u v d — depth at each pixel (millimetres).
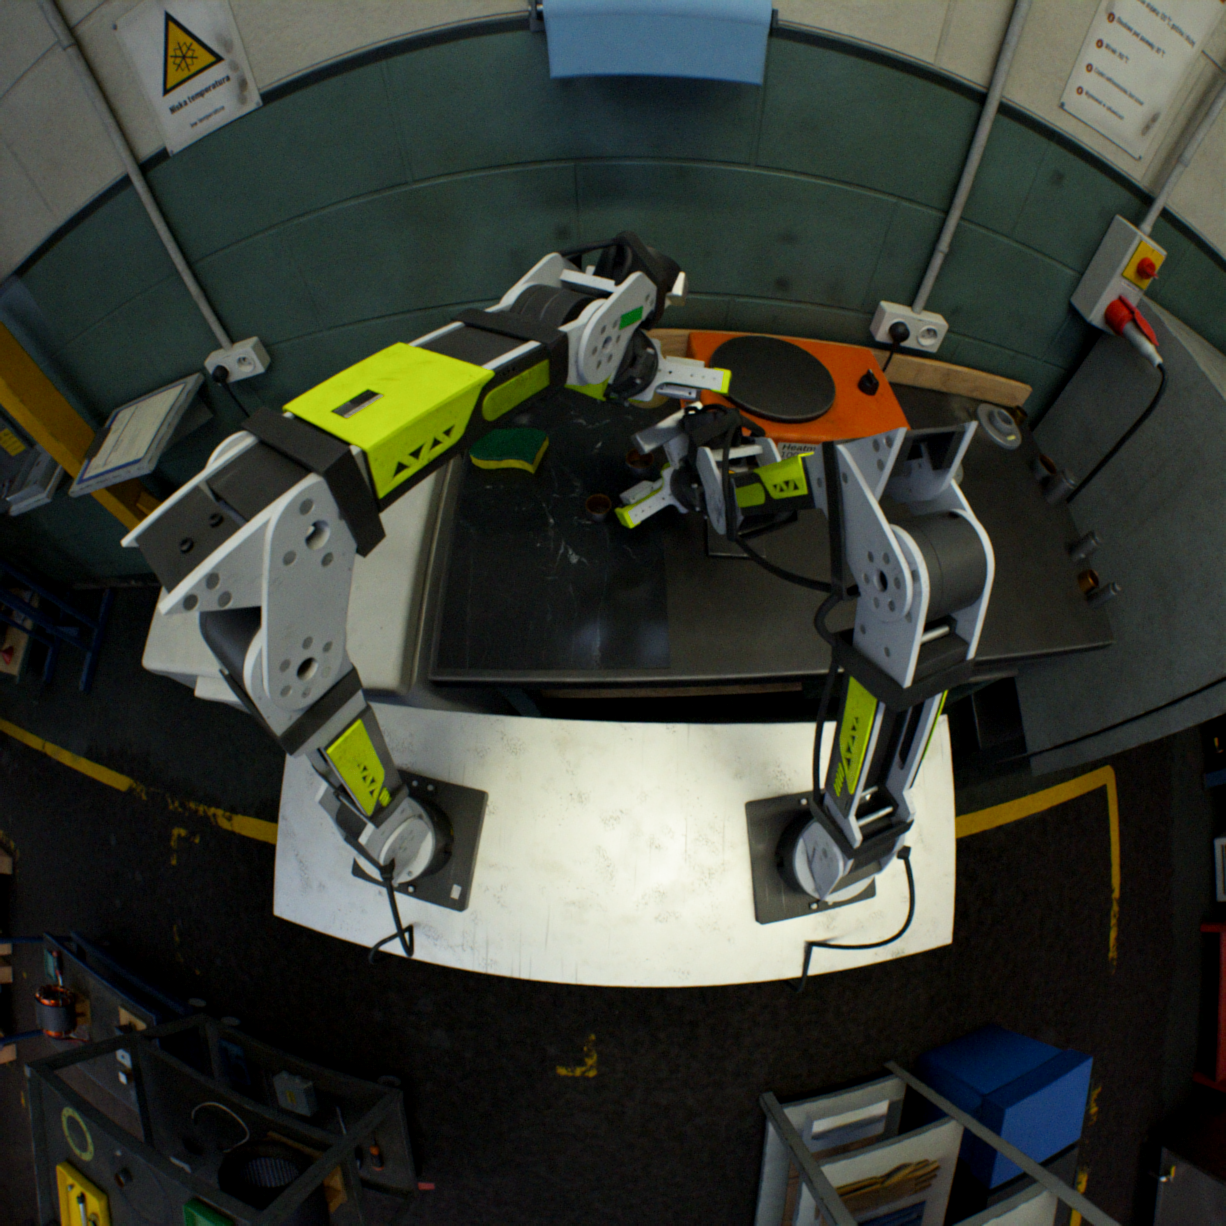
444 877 461
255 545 142
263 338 728
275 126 360
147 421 696
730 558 677
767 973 420
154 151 297
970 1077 644
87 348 570
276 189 461
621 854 488
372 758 271
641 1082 948
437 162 495
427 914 454
